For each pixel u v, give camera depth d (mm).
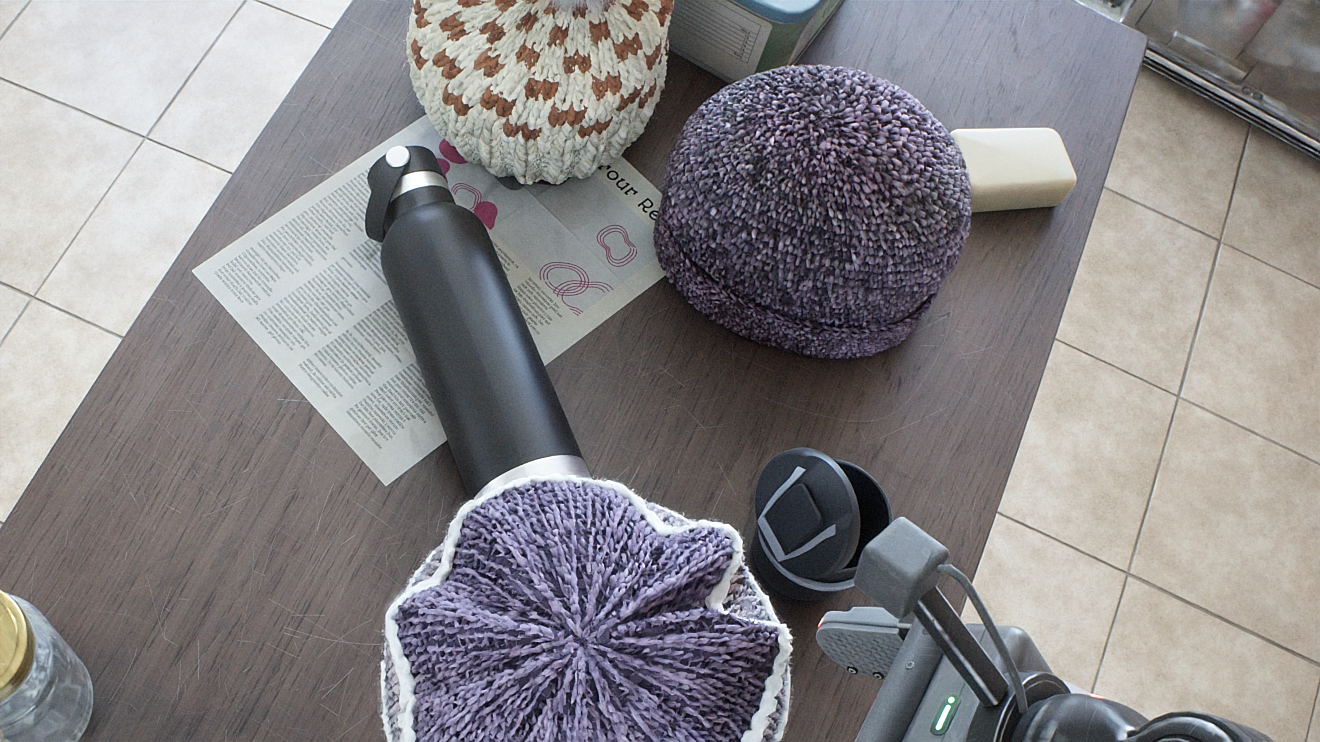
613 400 882
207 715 799
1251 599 1702
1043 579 1698
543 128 857
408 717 646
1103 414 1785
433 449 864
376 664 815
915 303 857
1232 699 1653
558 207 931
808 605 840
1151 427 1782
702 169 821
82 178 1840
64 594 821
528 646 626
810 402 888
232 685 806
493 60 841
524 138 866
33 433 1705
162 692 803
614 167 945
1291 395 1813
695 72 979
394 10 986
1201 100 1987
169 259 1800
